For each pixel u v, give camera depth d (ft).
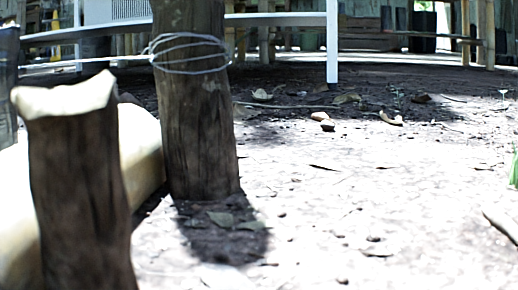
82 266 0.625
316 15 4.031
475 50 11.332
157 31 1.229
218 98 1.282
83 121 0.584
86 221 0.612
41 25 18.458
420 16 17.050
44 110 0.551
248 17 4.158
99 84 0.619
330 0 3.879
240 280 0.856
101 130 0.610
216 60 1.280
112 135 0.634
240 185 1.441
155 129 1.440
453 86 4.565
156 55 1.244
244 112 2.768
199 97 1.247
